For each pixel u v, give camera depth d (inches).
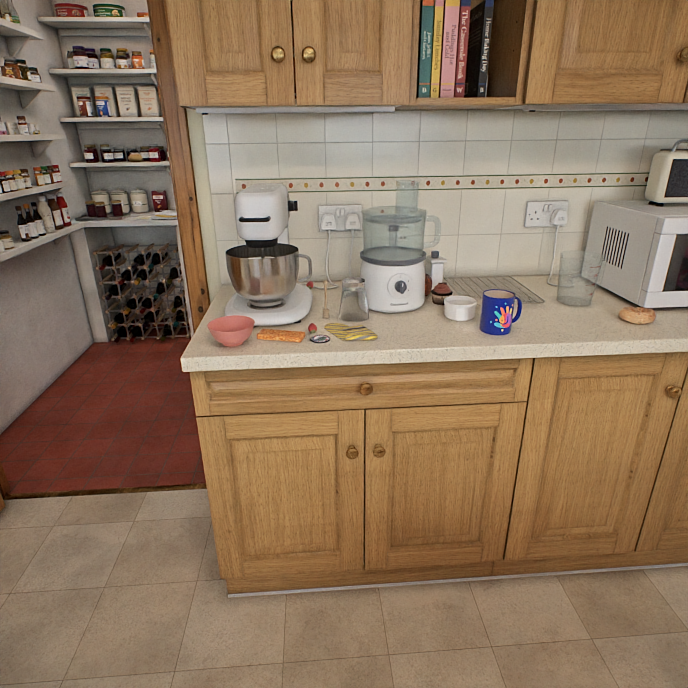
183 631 59.14
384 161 63.16
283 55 45.96
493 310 49.18
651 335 49.76
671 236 52.58
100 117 127.72
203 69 46.97
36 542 72.29
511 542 59.85
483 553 60.23
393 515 57.25
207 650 56.94
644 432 54.89
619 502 58.99
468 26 48.75
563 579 65.46
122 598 63.43
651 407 53.62
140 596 63.68
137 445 94.56
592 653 56.18
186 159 60.92
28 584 65.55
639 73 49.89
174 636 58.57
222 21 45.62
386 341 48.99
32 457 91.37
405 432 52.90
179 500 80.27
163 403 109.19
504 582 65.11
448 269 69.40
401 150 62.79
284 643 57.63
